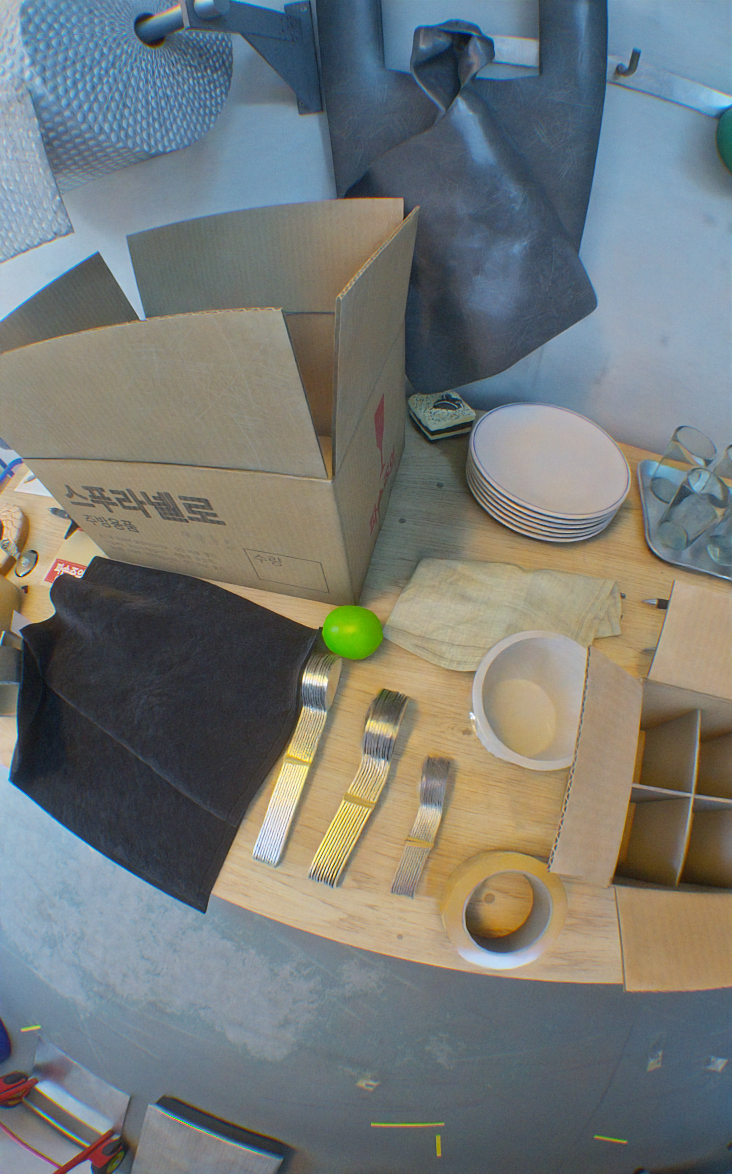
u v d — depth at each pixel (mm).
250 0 133
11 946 827
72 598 457
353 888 331
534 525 457
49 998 748
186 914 946
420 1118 590
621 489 447
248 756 388
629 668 411
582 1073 609
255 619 465
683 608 266
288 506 326
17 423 286
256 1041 748
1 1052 536
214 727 406
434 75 190
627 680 266
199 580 494
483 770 377
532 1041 701
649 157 227
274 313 166
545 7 98
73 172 189
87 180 220
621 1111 486
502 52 174
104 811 366
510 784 368
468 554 492
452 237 325
